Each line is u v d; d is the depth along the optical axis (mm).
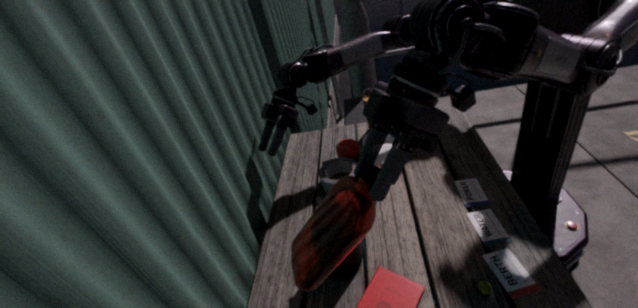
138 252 384
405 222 696
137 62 448
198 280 513
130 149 396
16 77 287
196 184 527
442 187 760
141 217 415
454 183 762
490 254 590
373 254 646
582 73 487
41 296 277
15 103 272
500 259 578
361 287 591
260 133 895
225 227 610
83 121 345
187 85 562
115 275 362
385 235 679
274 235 744
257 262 747
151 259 402
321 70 815
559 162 1120
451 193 738
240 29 864
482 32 328
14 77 284
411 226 684
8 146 270
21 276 262
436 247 628
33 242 271
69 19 348
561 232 1170
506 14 325
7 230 251
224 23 734
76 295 301
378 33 861
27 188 284
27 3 294
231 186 685
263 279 650
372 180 383
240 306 613
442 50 323
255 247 733
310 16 2217
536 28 337
